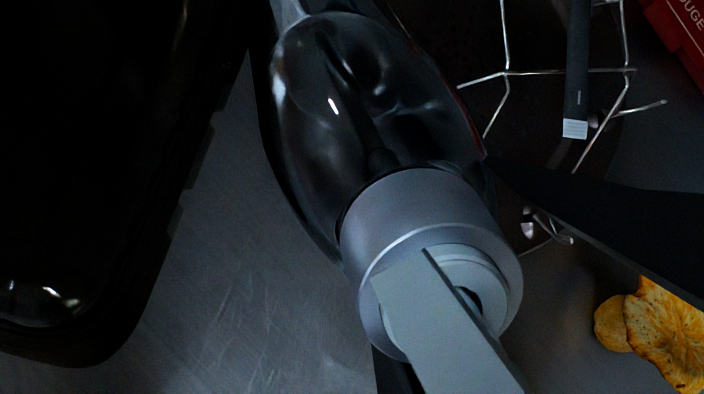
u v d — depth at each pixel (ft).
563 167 1.567
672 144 1.686
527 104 1.563
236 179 1.386
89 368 1.287
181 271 1.344
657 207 0.373
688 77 1.713
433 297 0.273
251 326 1.375
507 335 1.529
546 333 1.557
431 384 0.287
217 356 1.353
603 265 1.610
